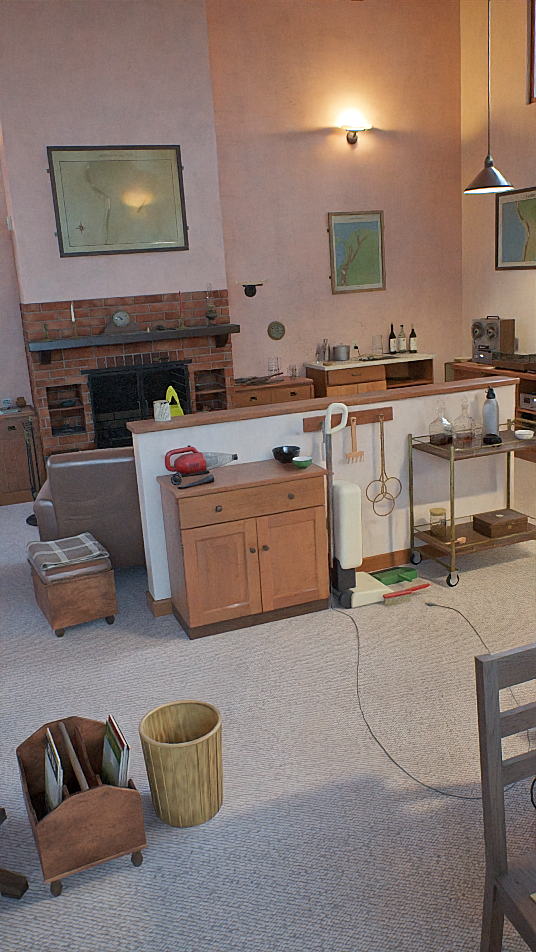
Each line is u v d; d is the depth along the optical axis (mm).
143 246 6431
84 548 4153
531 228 7154
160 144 6325
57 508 4439
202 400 7205
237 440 4190
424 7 7514
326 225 7607
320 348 7850
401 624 3938
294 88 7220
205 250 6634
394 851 2409
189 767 2504
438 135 7842
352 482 4499
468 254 8110
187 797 2535
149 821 2616
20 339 6803
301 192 7448
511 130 7224
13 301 6719
